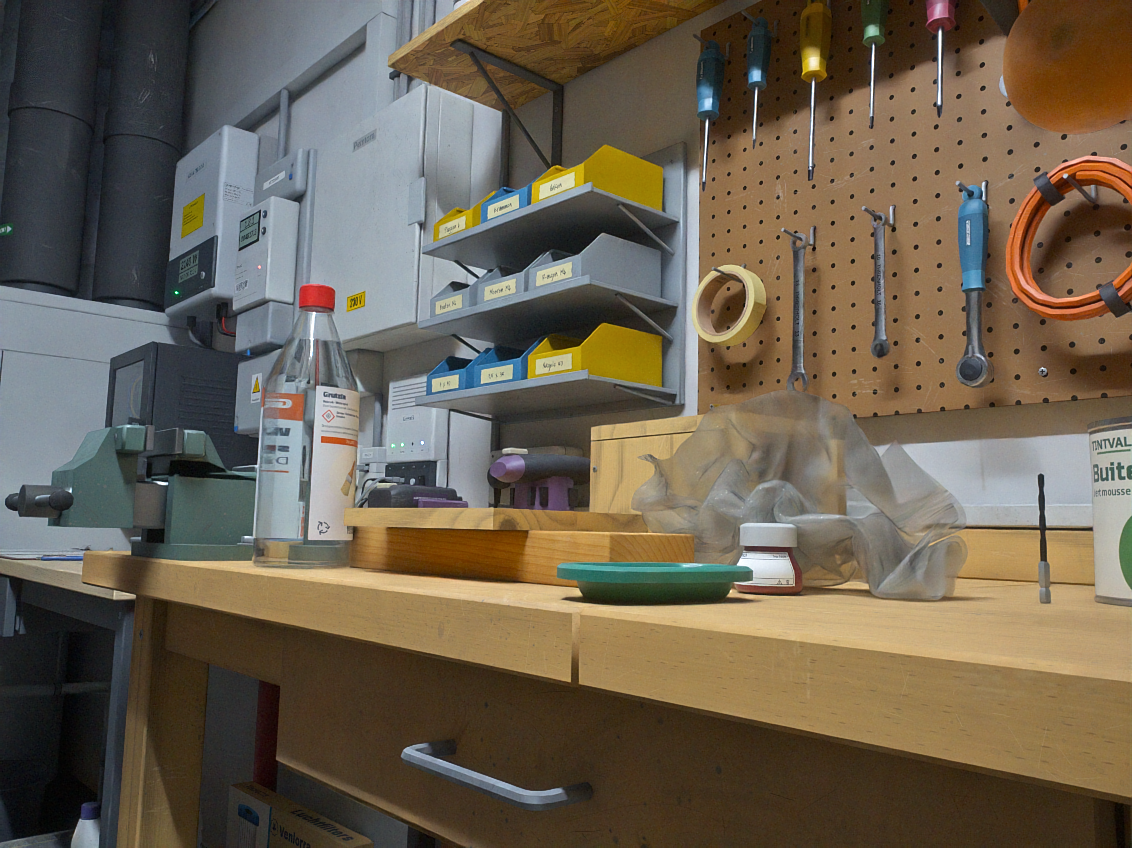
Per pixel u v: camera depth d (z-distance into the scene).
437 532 0.752
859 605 0.529
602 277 1.201
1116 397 0.857
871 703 0.344
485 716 0.578
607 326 1.195
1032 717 0.301
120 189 2.558
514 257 1.461
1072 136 0.885
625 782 0.485
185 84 2.960
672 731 0.465
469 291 1.357
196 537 0.947
